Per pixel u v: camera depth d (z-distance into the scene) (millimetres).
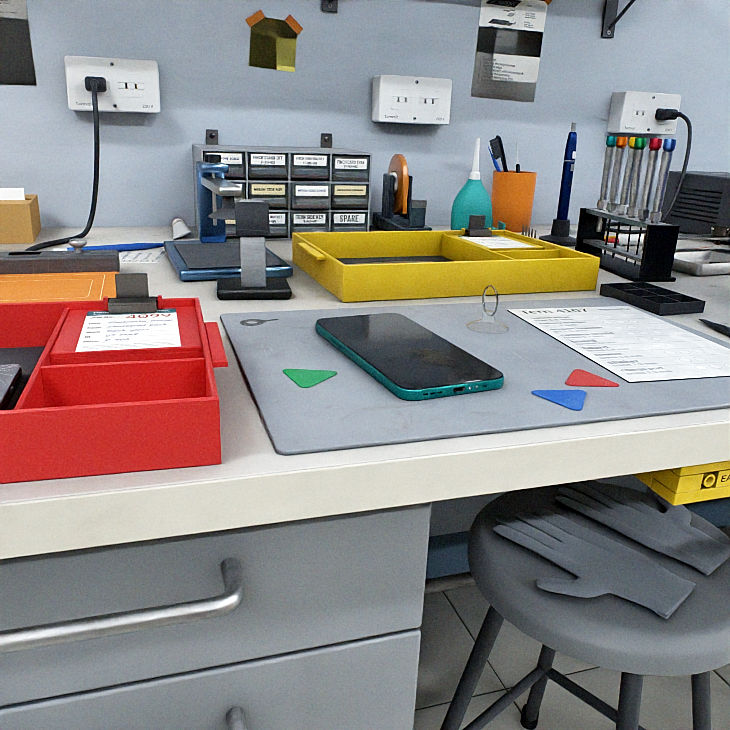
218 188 724
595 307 660
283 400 414
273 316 589
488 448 371
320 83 1064
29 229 879
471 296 700
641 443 401
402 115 1083
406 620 424
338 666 419
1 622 343
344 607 406
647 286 738
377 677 432
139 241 927
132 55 974
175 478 326
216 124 1038
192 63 1001
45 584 344
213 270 715
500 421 397
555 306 662
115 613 326
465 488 373
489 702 1191
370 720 443
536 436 387
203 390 399
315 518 379
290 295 656
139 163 1023
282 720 420
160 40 978
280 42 1027
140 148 1017
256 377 449
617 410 420
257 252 659
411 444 371
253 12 1003
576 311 642
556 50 1162
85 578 349
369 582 405
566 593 688
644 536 782
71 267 710
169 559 360
